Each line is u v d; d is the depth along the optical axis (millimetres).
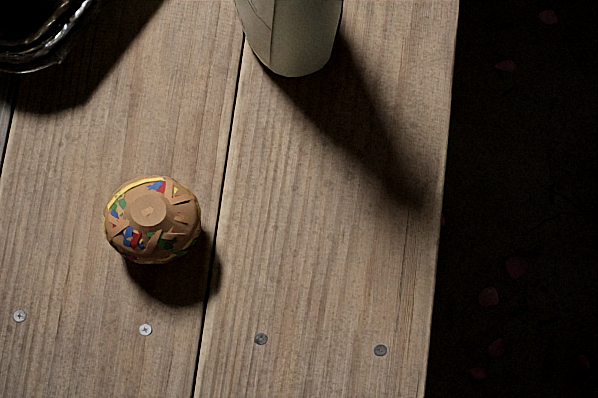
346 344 664
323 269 675
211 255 677
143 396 651
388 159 696
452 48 717
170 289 668
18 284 664
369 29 718
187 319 664
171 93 700
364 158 695
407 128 701
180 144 692
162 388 652
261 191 686
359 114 702
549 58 1688
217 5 717
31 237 672
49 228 674
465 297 1585
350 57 712
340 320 668
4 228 673
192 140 693
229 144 719
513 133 1653
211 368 657
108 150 689
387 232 683
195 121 696
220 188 687
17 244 671
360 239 681
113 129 692
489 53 1685
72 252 671
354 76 709
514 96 1669
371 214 686
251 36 677
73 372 652
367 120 702
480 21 1698
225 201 684
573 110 1667
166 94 700
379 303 672
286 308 668
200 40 710
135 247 625
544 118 1662
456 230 1610
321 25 618
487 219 1617
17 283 664
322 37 637
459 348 1566
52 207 678
